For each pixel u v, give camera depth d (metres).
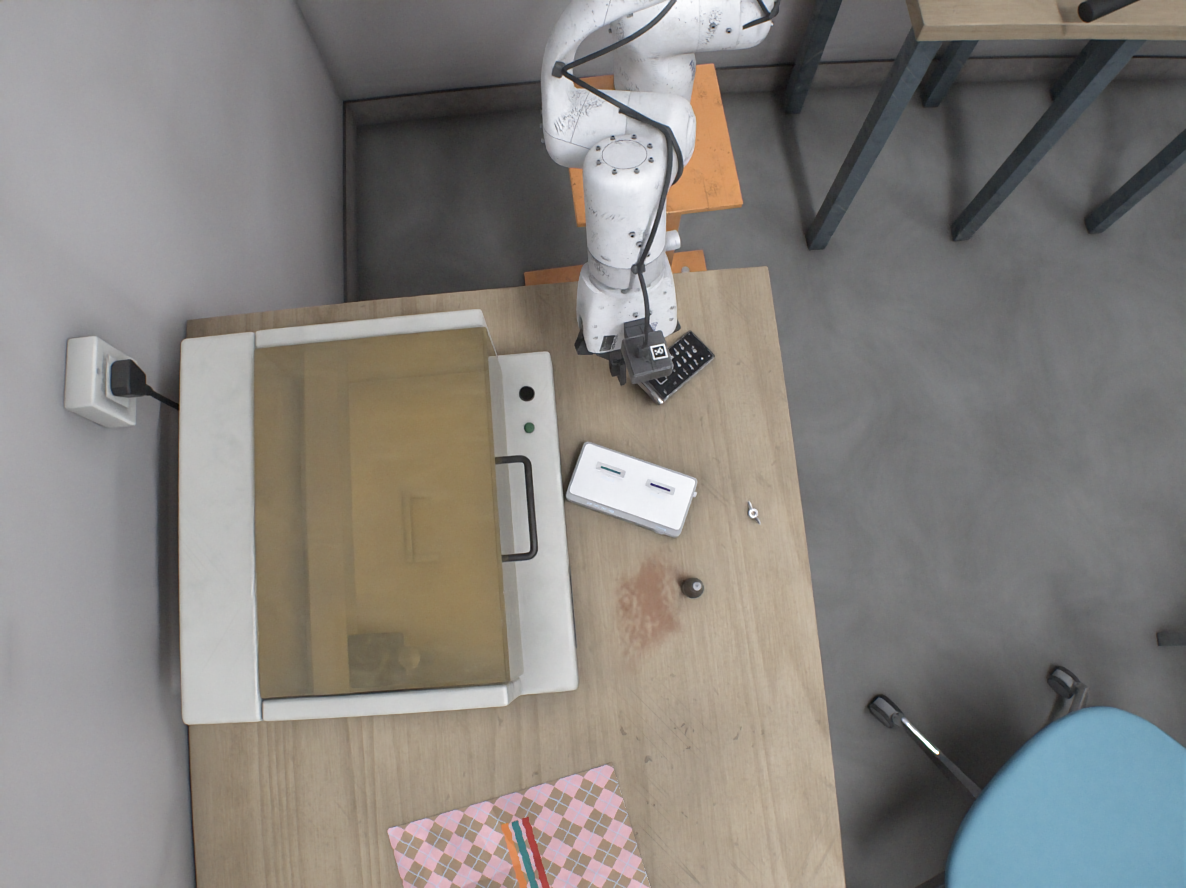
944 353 2.027
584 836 0.974
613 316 0.903
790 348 2.034
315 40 1.849
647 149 0.769
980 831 1.322
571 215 2.112
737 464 1.064
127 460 0.939
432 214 2.118
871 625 1.897
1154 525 1.932
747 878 0.962
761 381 1.086
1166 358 2.018
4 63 0.736
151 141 1.045
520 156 2.148
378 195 2.131
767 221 2.103
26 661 0.717
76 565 0.817
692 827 0.976
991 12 1.200
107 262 0.924
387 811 0.983
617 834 0.974
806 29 1.893
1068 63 2.110
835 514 1.951
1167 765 1.312
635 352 0.890
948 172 2.127
